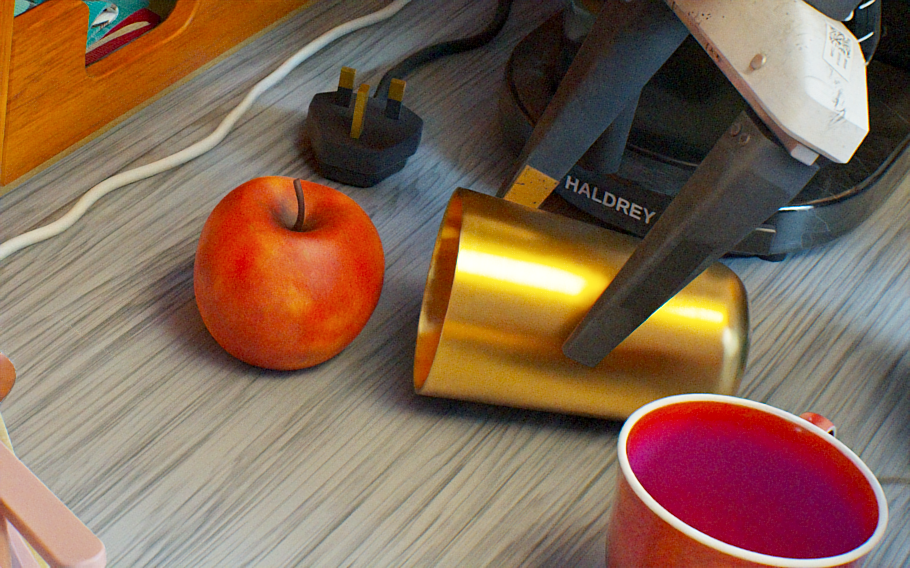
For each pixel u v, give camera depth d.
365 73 1.039
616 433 0.824
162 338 0.836
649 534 0.676
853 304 0.924
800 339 0.896
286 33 1.063
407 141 0.950
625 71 0.827
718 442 0.734
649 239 0.759
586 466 0.805
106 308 0.848
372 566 0.742
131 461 0.772
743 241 0.920
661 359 0.791
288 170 0.954
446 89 1.037
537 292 0.786
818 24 0.739
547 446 0.812
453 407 0.824
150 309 0.852
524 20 1.110
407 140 0.949
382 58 1.055
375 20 1.081
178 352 0.830
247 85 1.014
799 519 0.729
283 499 0.765
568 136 0.836
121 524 0.743
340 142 0.937
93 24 0.987
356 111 0.935
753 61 0.742
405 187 0.956
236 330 0.806
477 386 0.797
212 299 0.809
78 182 0.923
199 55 1.005
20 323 0.832
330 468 0.783
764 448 0.732
